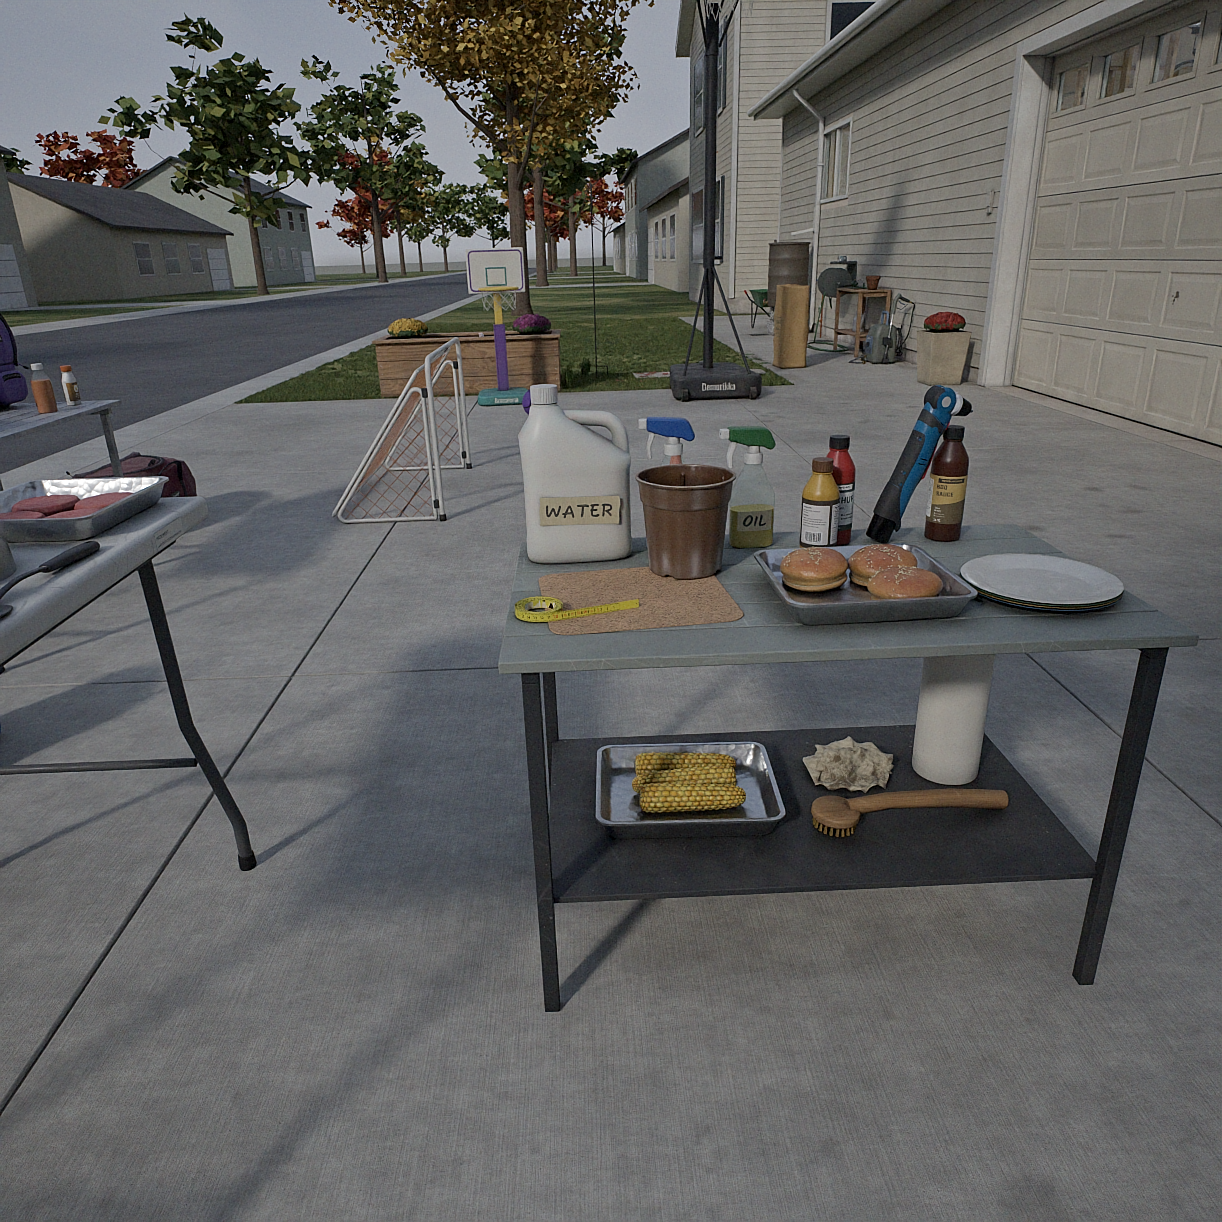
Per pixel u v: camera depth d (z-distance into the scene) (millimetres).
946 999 1418
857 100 10598
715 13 6783
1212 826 1815
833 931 1567
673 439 1533
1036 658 2578
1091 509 4004
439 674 2590
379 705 2419
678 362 9838
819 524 1510
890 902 1633
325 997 1458
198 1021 1418
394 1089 1292
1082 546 3519
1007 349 7467
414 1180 1162
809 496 1503
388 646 2790
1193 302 5287
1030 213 7069
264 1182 1164
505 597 3166
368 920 1627
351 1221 1114
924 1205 1112
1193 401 5324
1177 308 5431
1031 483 4469
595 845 1470
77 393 3290
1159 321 5602
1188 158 5274
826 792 1595
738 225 17072
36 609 1080
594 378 8753
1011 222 7103
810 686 2453
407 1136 1221
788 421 6287
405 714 2366
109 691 2545
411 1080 1305
